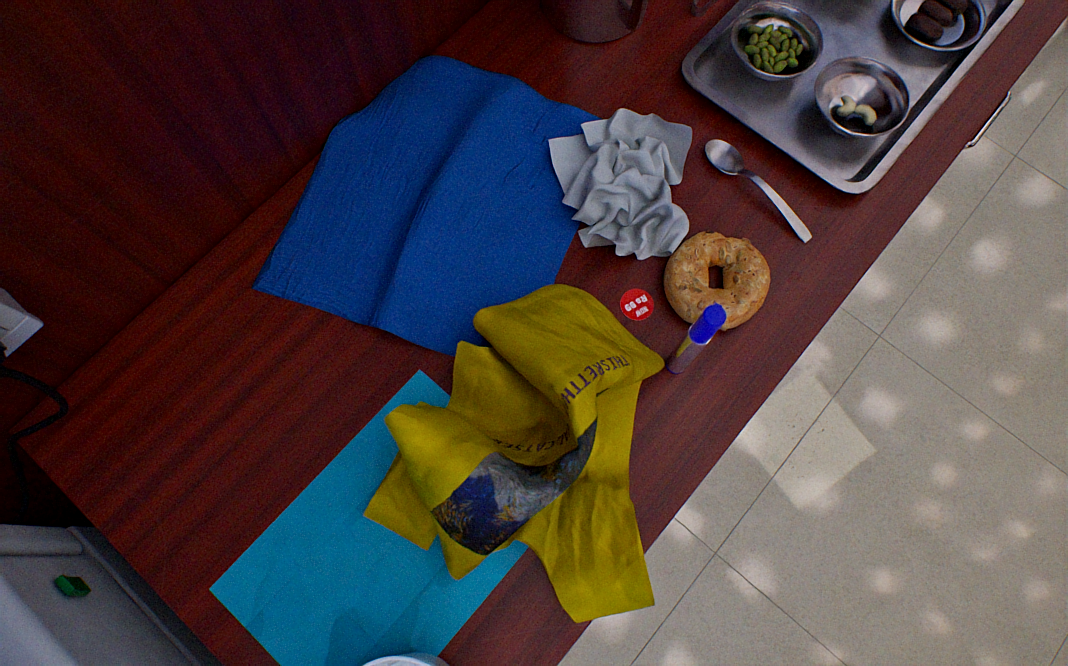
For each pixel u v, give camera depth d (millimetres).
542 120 672
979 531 1432
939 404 1513
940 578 1403
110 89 452
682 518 1435
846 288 627
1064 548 1423
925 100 683
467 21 714
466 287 622
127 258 564
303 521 560
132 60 451
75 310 557
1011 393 1523
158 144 513
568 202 631
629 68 697
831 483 1459
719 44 700
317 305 615
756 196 654
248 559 551
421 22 663
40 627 459
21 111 416
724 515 1437
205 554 552
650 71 696
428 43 694
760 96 687
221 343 605
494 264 629
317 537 556
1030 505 1449
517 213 645
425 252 609
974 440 1490
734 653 1357
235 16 492
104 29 423
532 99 676
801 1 724
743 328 614
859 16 719
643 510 565
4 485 630
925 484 1461
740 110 662
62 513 733
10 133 419
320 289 620
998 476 1467
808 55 687
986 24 714
